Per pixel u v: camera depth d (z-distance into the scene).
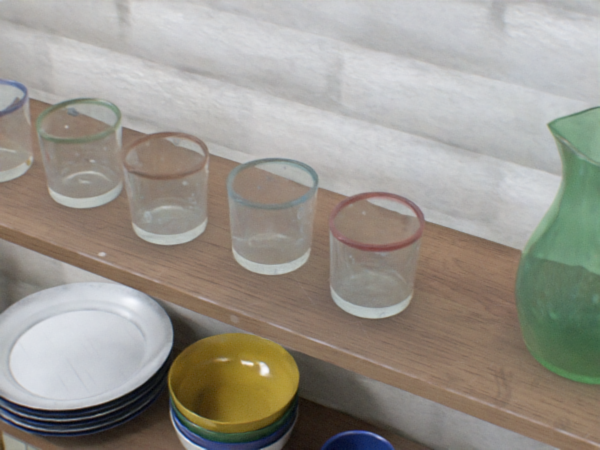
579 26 0.950
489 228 1.114
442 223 1.137
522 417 0.901
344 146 1.140
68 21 1.239
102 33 1.224
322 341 0.971
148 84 1.228
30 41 1.288
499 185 1.079
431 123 1.073
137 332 1.378
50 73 1.302
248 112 1.187
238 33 1.131
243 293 1.024
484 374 0.941
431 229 1.118
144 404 1.298
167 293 1.037
